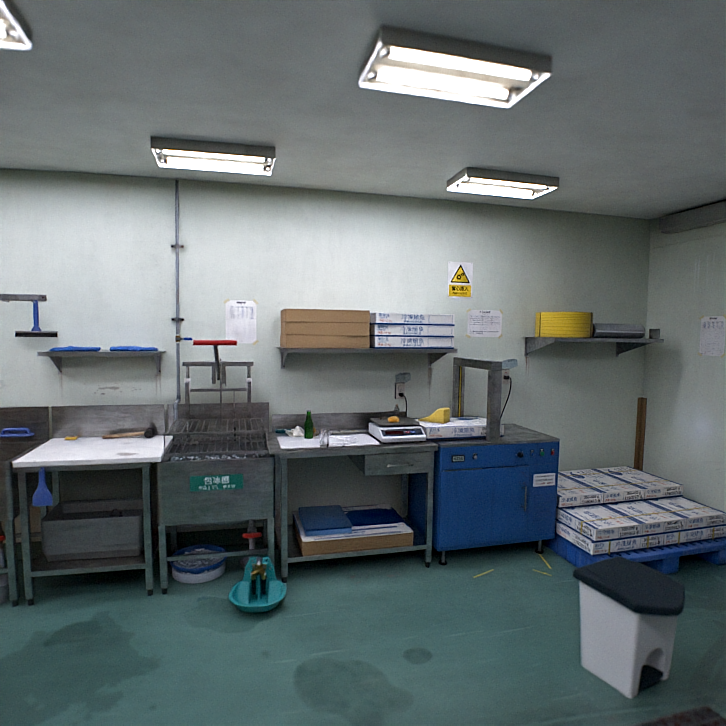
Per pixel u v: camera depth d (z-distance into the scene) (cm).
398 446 308.1
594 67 181.4
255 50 174.8
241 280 342.4
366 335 327.3
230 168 292.4
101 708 193.3
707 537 327.9
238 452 289.6
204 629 250.3
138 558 285.1
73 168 303.7
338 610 270.7
